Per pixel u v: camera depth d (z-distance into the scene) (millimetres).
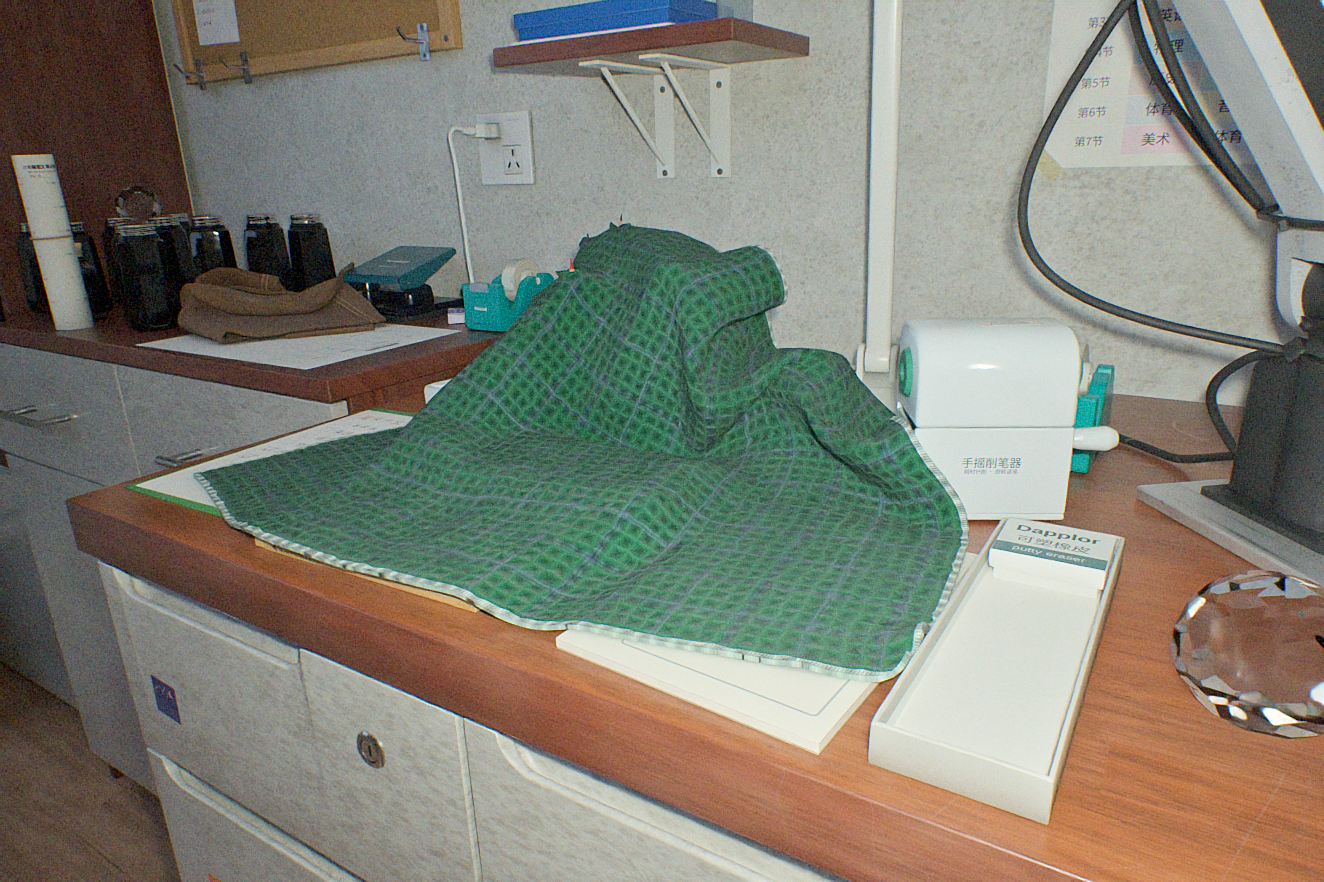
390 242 1230
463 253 1159
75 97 1266
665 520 476
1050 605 401
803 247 894
